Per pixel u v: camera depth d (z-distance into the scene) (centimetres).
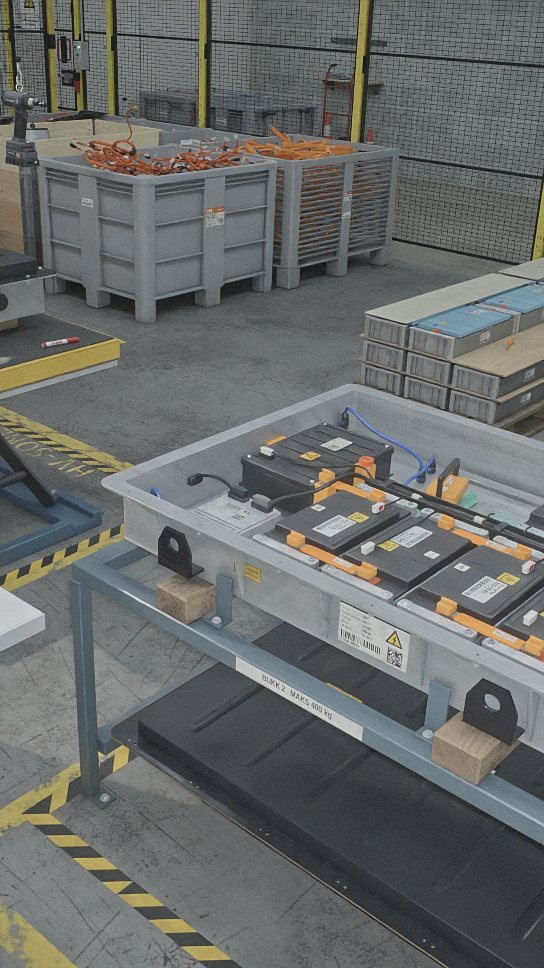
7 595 319.2
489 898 195.3
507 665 159.1
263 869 230.1
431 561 188.7
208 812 245.6
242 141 750.9
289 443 242.0
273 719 241.7
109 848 234.0
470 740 163.1
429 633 166.4
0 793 248.7
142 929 214.0
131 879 226.0
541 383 470.4
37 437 447.9
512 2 1032.3
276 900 222.3
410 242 772.7
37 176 642.4
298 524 200.0
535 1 1016.5
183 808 246.5
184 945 210.6
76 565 220.4
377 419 268.7
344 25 1170.0
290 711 244.6
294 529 198.1
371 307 662.0
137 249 593.0
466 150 1116.2
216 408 488.2
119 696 284.9
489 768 163.8
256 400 500.0
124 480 214.5
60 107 987.4
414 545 194.0
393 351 468.8
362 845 206.4
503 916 191.5
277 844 211.7
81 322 607.3
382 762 229.4
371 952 210.9
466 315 475.9
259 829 215.3
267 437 247.8
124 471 218.5
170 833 238.9
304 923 217.0
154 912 217.9
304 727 239.3
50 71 919.5
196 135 844.4
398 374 469.3
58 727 271.9
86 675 232.2
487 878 199.8
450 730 165.2
